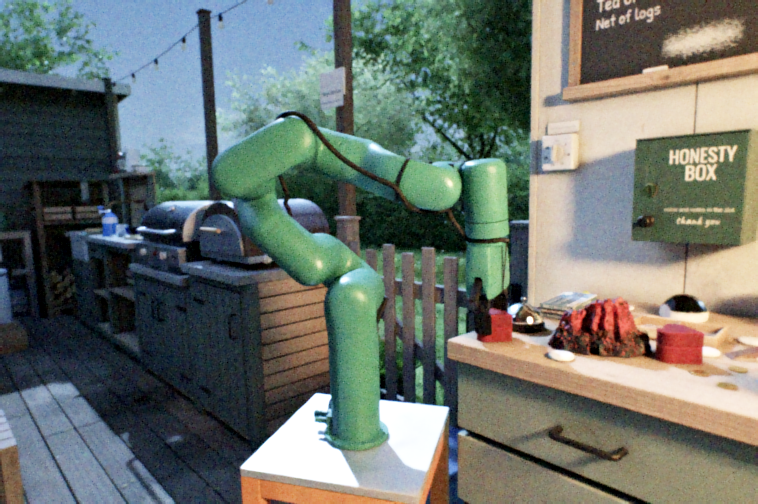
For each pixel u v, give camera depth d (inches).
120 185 231.17
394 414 41.32
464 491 38.27
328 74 100.74
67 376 133.66
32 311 197.63
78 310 189.27
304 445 36.49
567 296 44.75
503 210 33.68
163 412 108.87
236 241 89.64
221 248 94.48
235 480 81.95
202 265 99.35
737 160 36.83
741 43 39.51
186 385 112.24
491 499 36.40
